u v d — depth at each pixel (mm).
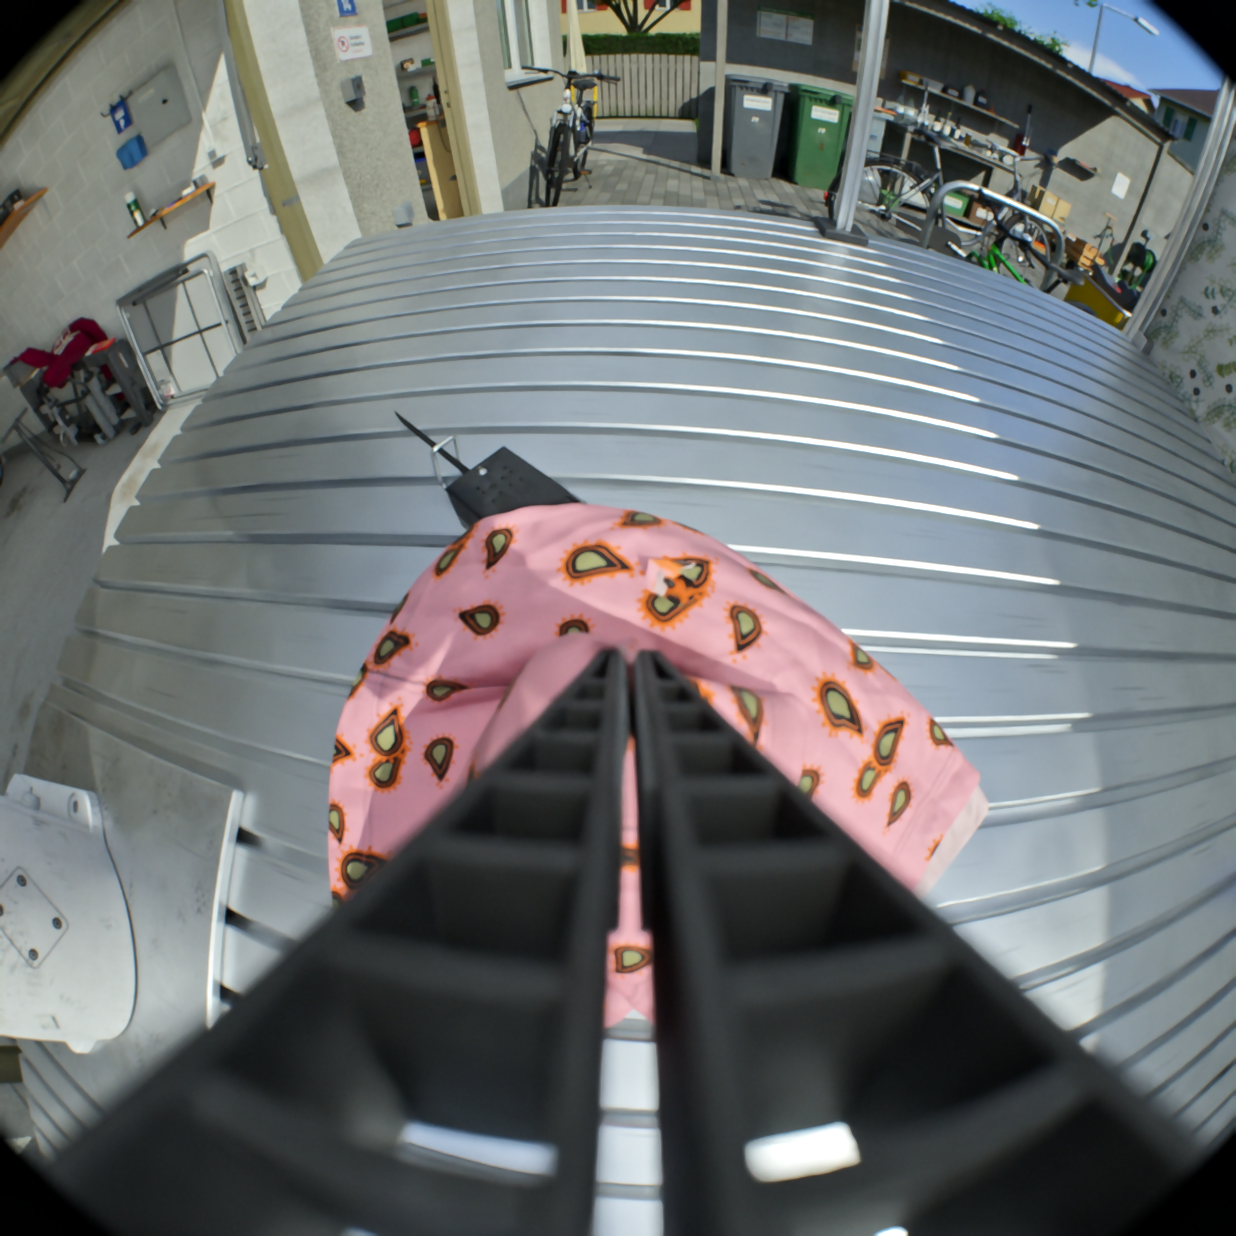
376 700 204
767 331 354
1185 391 369
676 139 4363
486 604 193
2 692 1164
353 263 494
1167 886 137
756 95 2534
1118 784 174
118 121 571
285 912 170
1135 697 196
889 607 234
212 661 245
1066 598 232
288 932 165
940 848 174
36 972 73
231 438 330
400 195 1439
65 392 1883
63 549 1563
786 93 2774
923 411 308
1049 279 1564
